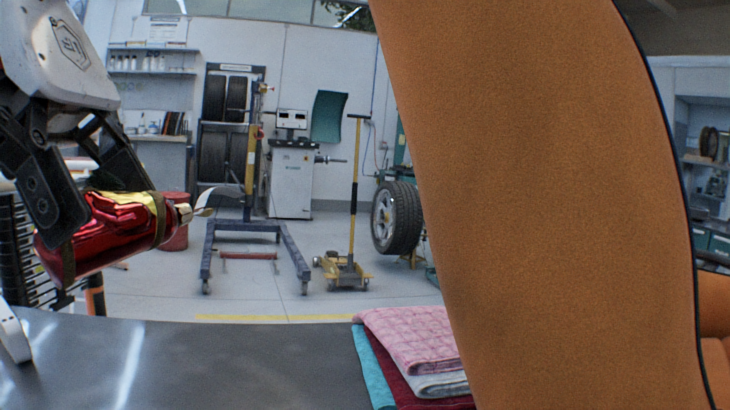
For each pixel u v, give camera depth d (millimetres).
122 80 4656
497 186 213
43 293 957
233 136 4775
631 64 179
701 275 454
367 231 4800
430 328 639
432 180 251
